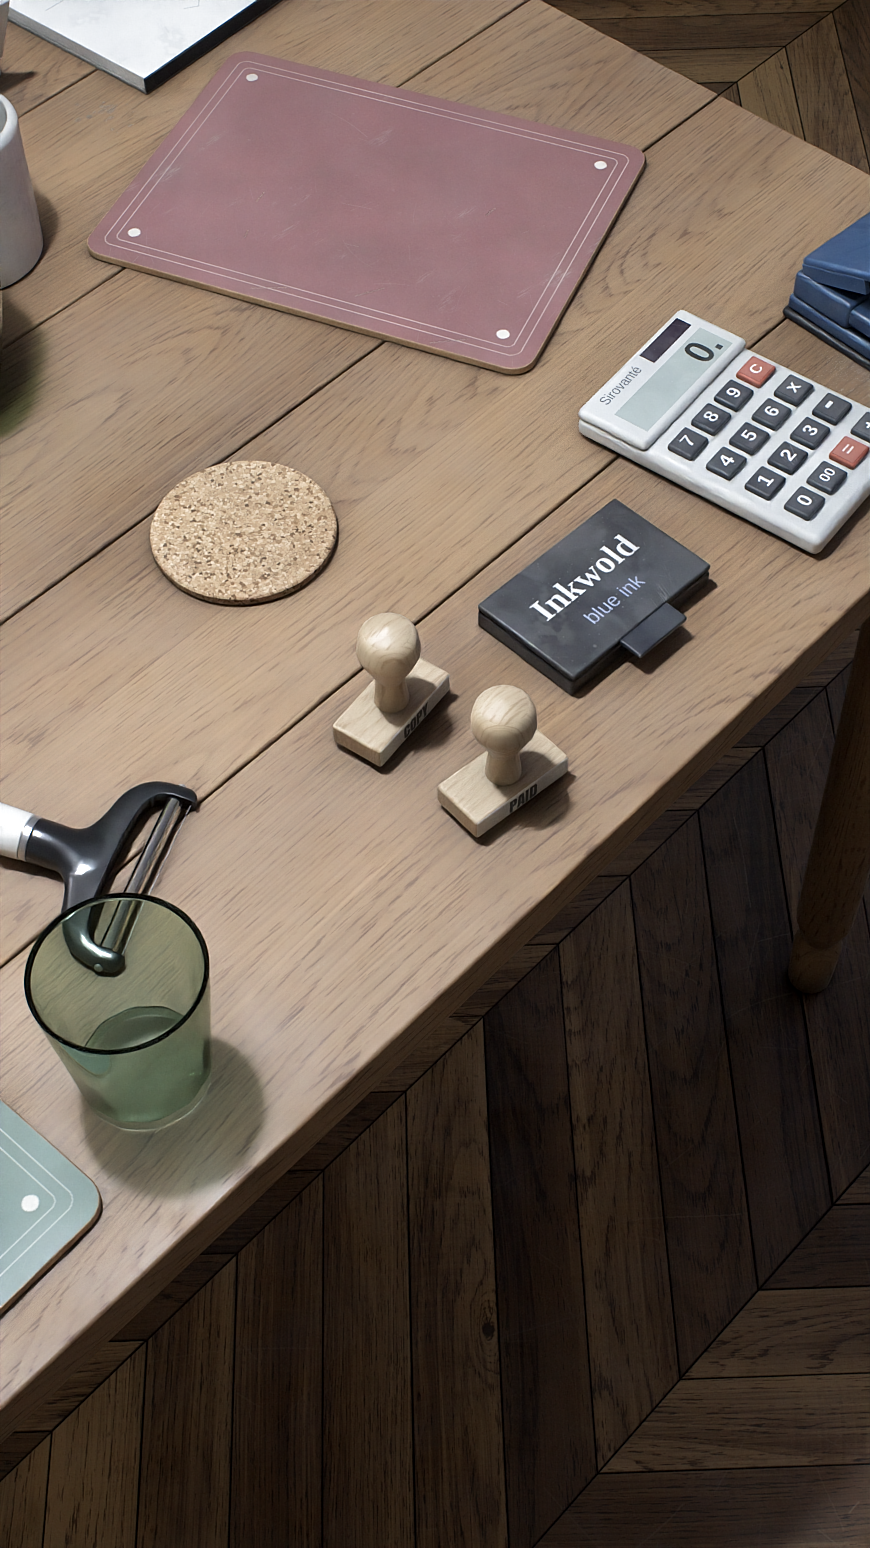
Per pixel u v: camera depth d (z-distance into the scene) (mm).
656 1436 1539
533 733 924
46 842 940
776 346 1153
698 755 992
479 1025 1746
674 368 1113
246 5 1331
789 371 1119
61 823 970
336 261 1193
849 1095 1702
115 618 1044
